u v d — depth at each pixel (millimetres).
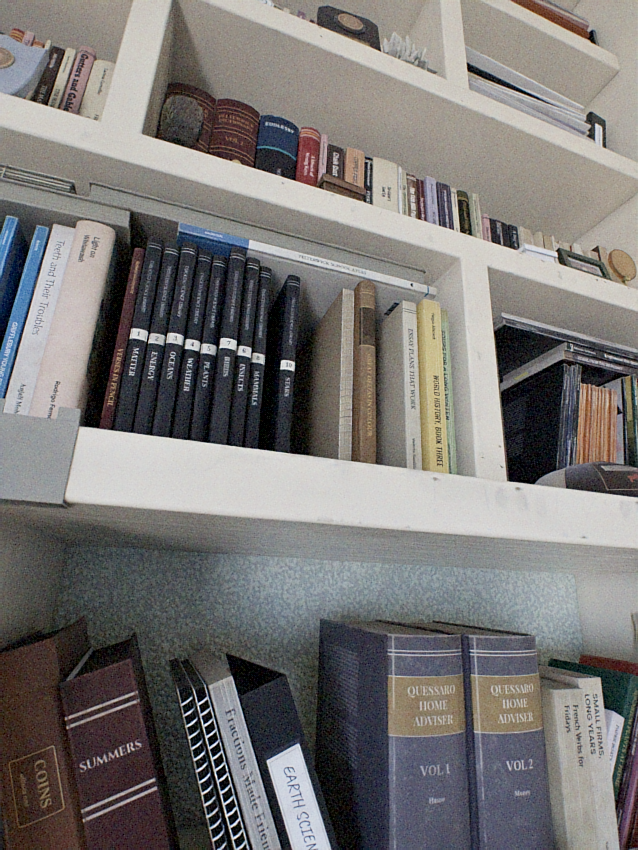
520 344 769
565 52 964
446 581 836
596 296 732
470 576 855
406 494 335
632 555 465
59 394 429
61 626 626
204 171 552
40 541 489
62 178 500
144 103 552
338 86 742
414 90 743
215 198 571
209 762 418
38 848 322
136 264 513
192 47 694
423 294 626
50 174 544
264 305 548
